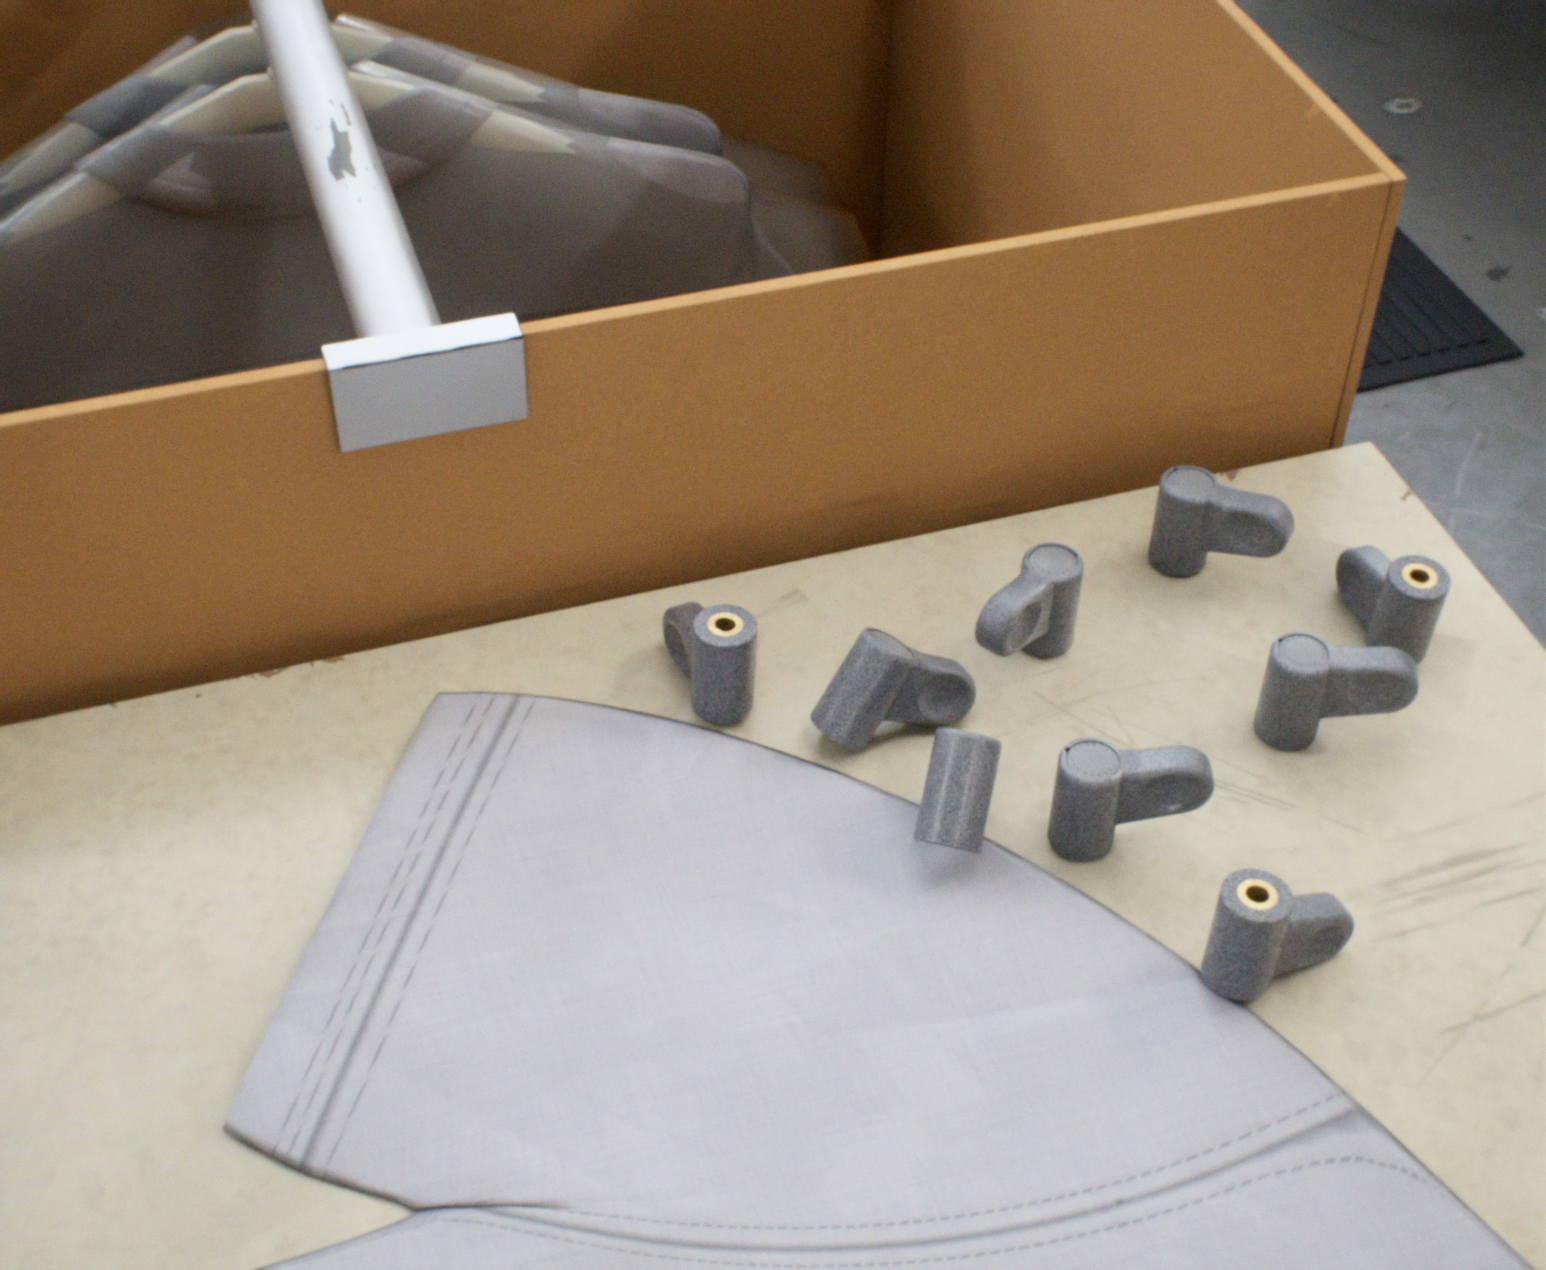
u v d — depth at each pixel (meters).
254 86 0.973
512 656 0.719
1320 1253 0.561
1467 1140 0.590
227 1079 0.597
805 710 0.703
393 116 0.997
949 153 1.148
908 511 0.781
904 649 0.680
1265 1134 0.587
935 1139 0.582
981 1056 0.602
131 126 1.008
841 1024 0.609
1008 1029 0.609
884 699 0.676
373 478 0.696
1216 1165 0.579
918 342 0.731
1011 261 0.721
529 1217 0.564
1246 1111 0.592
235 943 0.631
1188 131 0.887
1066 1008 0.616
